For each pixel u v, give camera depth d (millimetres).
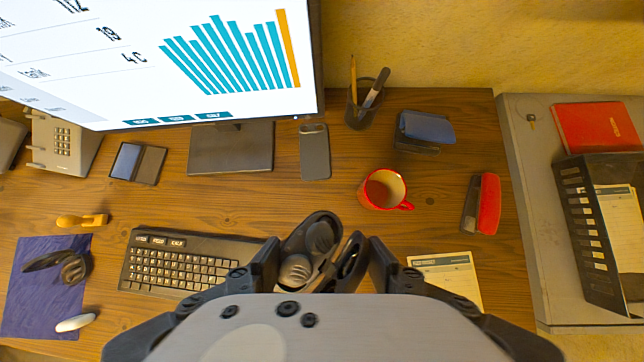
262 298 60
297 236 137
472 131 427
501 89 458
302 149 430
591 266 364
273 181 427
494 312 345
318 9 159
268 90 258
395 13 294
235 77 231
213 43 183
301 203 412
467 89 451
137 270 378
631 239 368
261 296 62
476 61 379
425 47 353
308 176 415
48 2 134
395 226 390
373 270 116
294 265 125
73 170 438
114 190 444
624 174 400
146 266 380
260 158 426
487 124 428
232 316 51
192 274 371
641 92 435
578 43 323
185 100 270
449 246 376
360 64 400
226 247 384
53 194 452
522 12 280
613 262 313
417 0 273
